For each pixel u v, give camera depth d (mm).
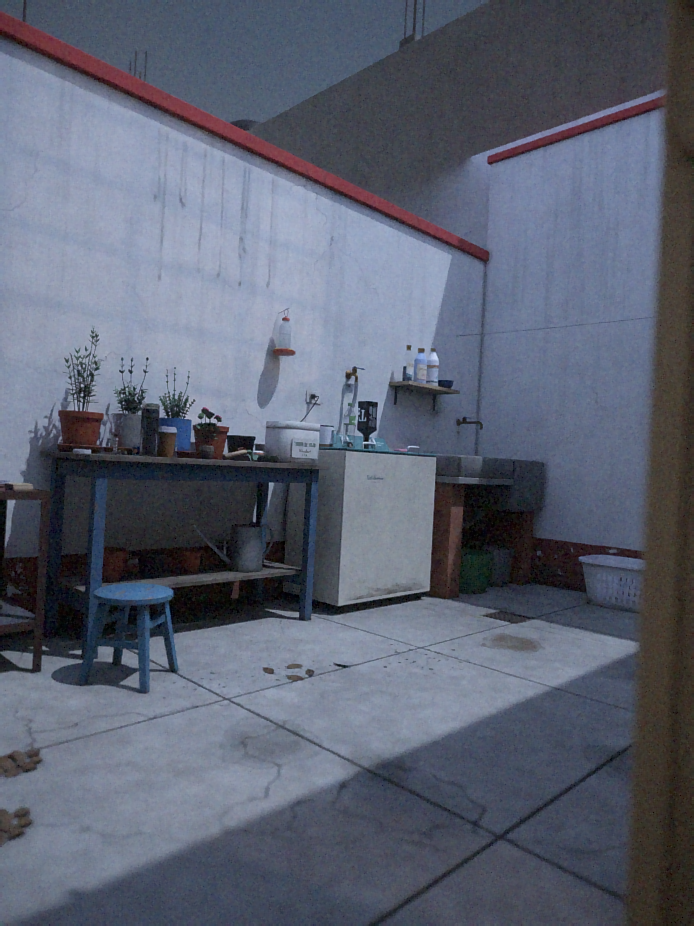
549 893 1199
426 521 3775
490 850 1326
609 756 1802
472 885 1211
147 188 3001
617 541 4201
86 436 2619
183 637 2757
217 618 3112
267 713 1980
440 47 5614
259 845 1301
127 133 2924
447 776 1635
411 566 3690
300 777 1590
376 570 3479
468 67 5397
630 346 4195
